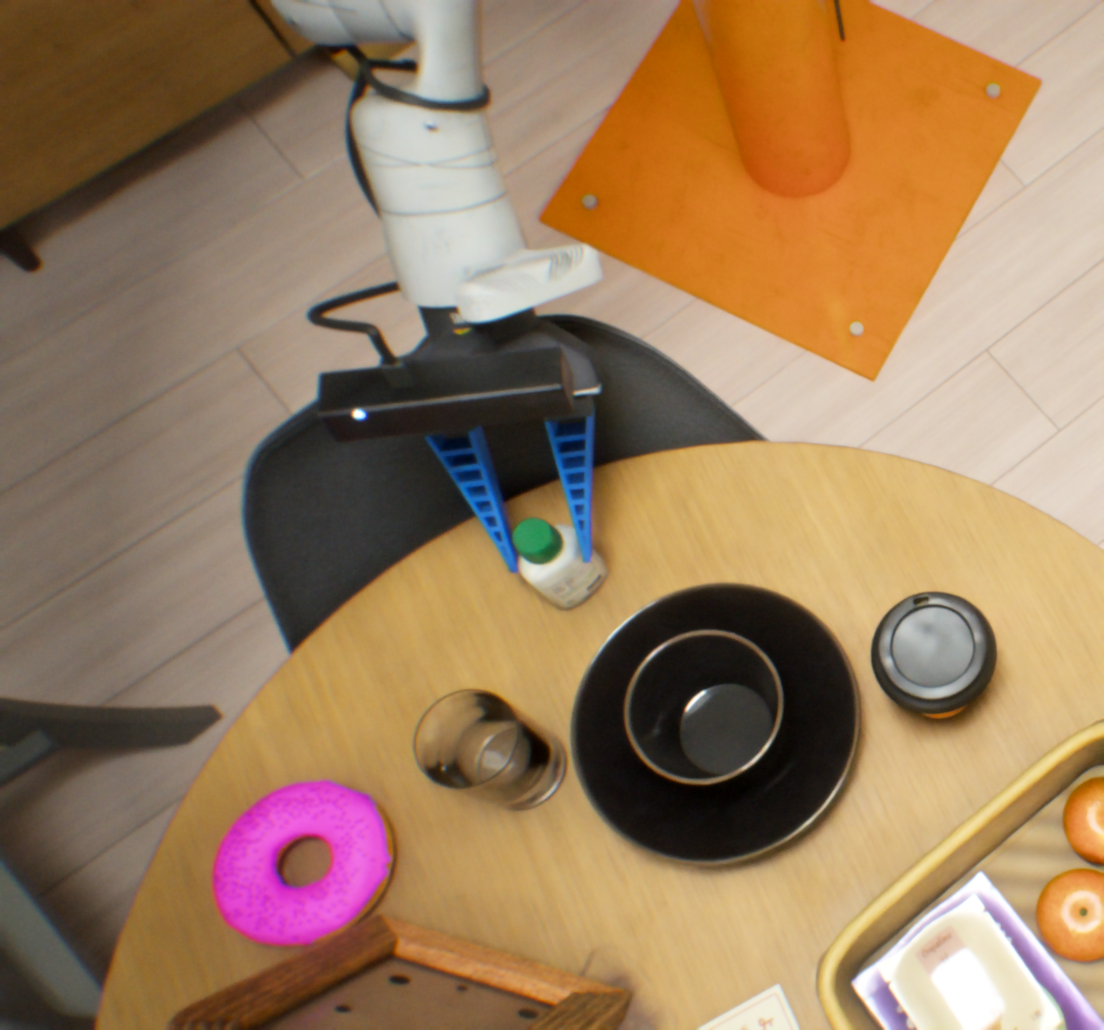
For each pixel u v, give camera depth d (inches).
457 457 37.48
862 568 41.89
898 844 39.62
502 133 78.35
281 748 40.33
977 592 41.70
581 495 38.11
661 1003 38.44
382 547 42.25
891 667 36.43
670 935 38.92
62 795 68.29
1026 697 40.82
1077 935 37.10
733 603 39.54
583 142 78.26
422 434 39.47
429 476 41.05
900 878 35.56
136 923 39.04
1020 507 42.46
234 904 37.78
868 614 41.49
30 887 49.80
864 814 39.85
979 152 77.77
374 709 40.65
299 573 40.50
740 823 38.29
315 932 37.82
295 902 37.91
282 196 77.12
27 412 73.58
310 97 78.79
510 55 79.70
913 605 36.73
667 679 38.19
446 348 32.86
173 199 76.98
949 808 39.91
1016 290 76.01
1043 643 41.28
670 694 38.68
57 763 68.70
